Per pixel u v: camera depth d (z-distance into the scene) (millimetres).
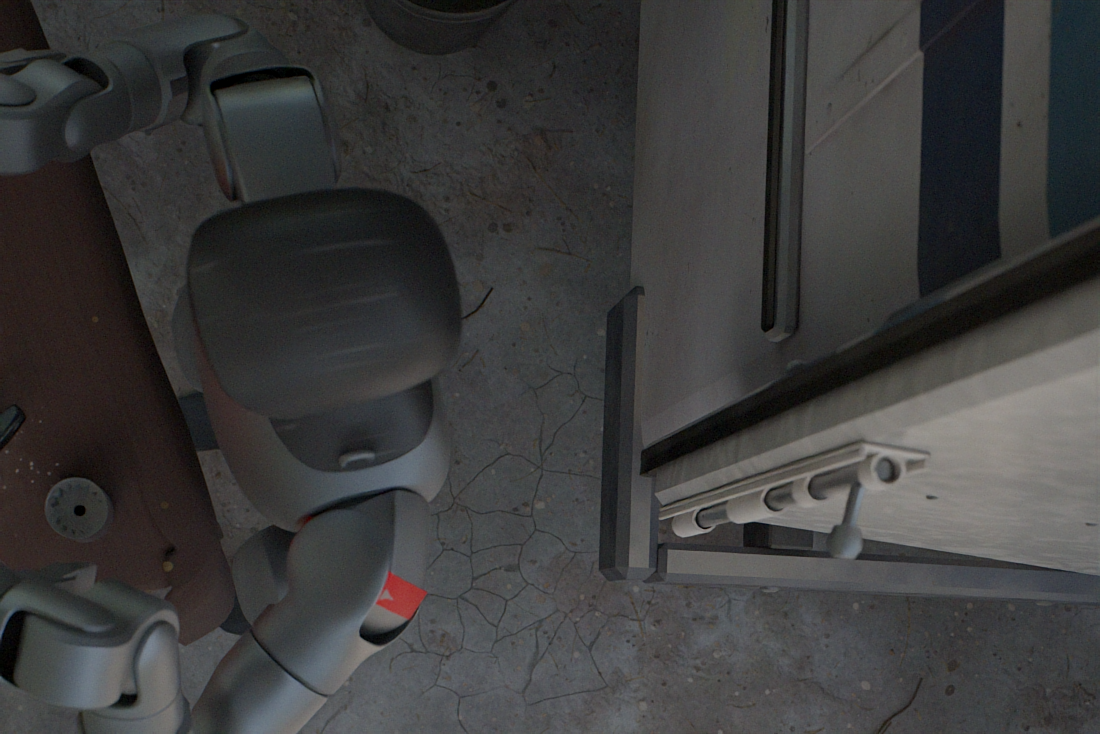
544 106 2110
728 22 1373
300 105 970
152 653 886
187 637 1248
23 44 1137
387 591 992
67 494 1148
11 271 1149
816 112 1129
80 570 935
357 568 980
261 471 994
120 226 1954
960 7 888
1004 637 2364
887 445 801
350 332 796
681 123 1529
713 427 1040
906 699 2321
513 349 2117
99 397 1174
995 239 851
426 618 2101
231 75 1025
